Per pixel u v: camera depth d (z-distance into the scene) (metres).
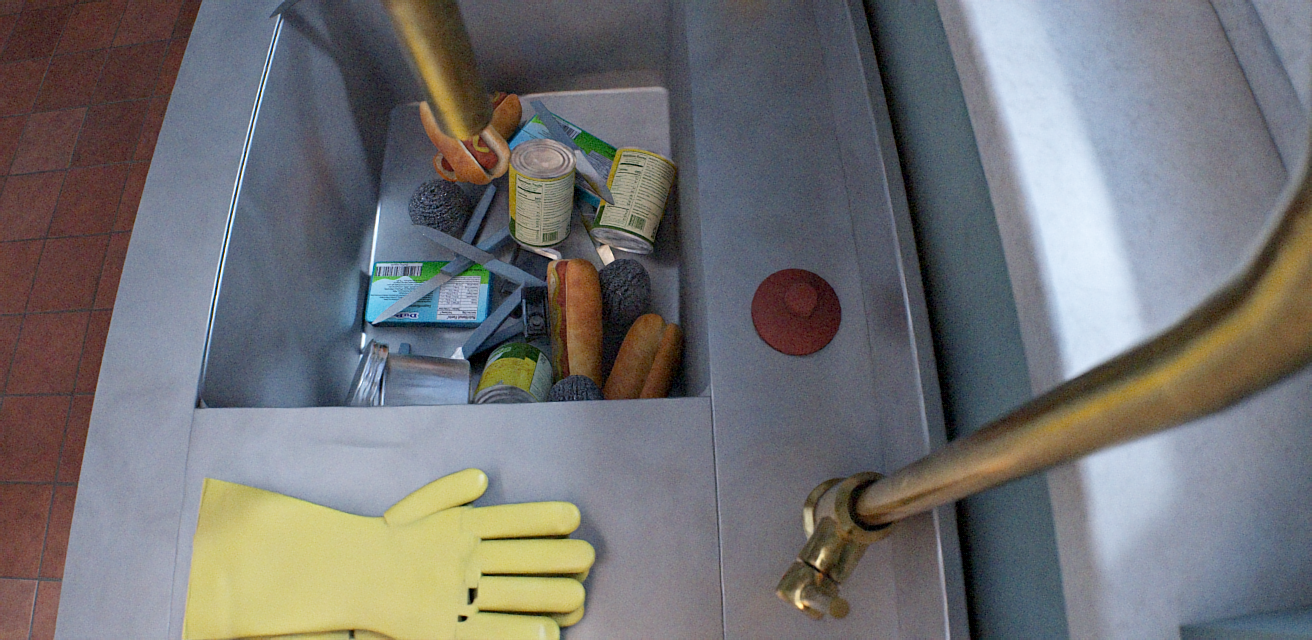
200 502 0.459
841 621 0.453
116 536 0.470
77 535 0.470
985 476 0.234
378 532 0.454
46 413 1.419
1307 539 0.230
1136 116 0.296
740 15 0.628
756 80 0.602
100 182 1.631
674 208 0.884
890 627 0.451
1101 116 0.296
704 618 0.455
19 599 1.276
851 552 0.407
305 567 0.445
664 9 0.813
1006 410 0.362
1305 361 0.105
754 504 0.481
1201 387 0.128
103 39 1.806
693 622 0.455
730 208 0.558
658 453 0.494
